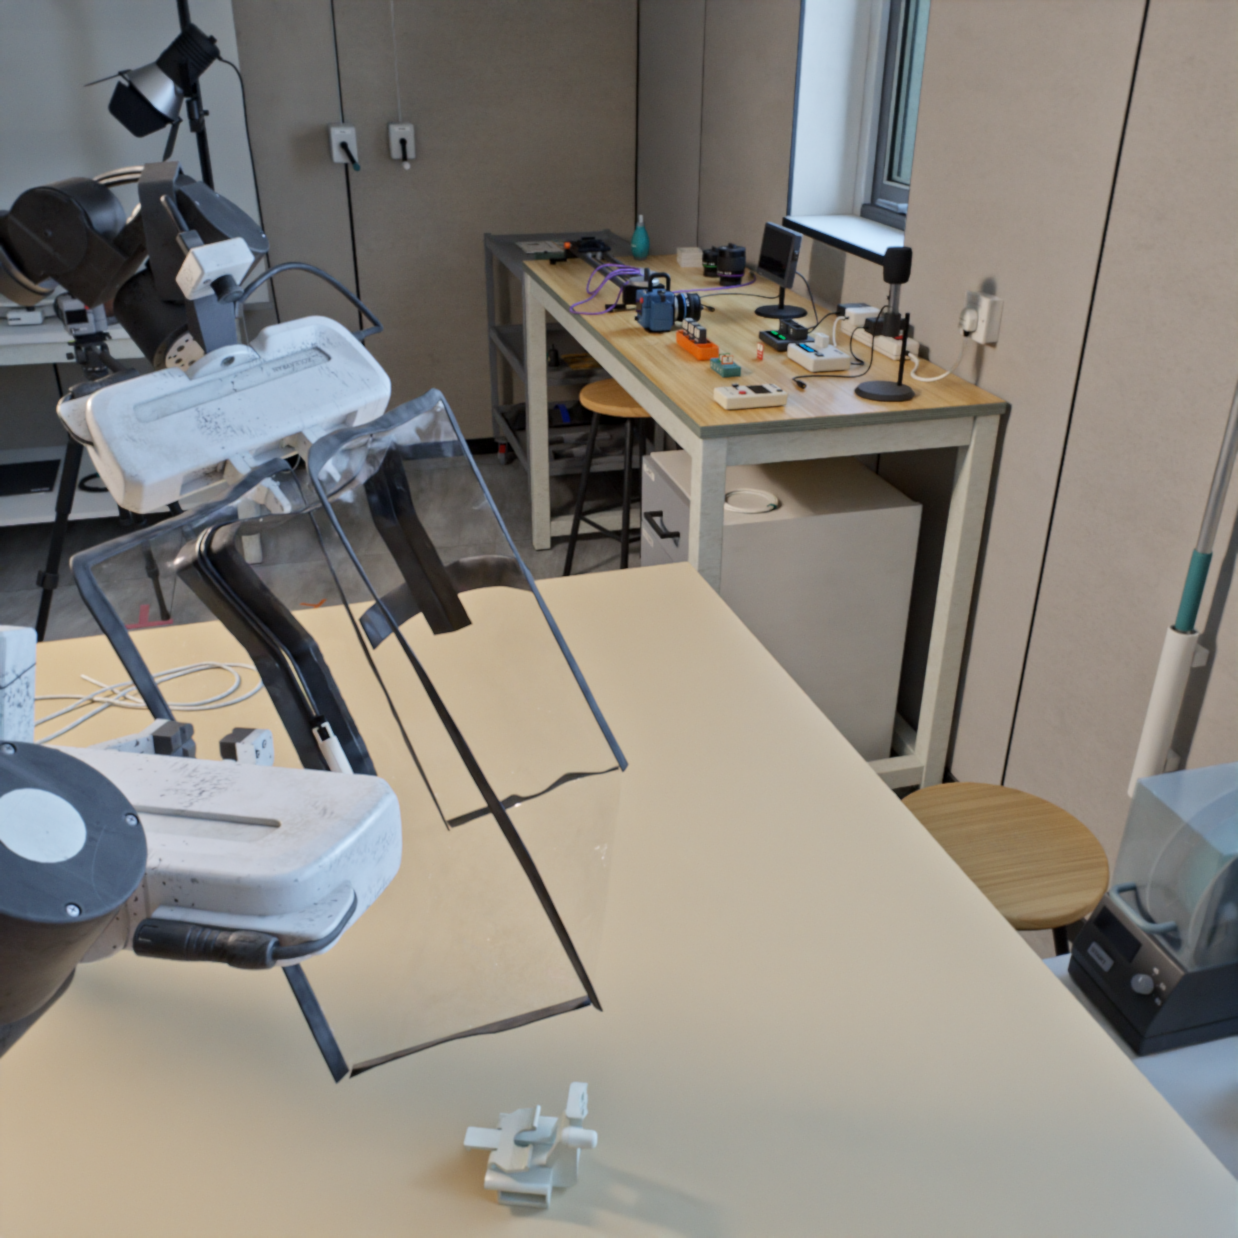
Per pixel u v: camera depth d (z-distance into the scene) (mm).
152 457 709
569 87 4102
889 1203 739
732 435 2052
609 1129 787
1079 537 2032
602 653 1379
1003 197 2132
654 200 4128
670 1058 842
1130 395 1865
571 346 4120
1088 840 1702
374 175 4059
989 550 2310
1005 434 2212
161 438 719
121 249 756
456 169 4122
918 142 2392
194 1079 822
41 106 3644
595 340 2723
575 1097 729
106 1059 837
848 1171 760
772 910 982
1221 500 1641
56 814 305
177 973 913
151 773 424
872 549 2369
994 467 2260
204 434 733
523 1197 737
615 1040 856
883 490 2425
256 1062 836
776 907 986
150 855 373
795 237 2642
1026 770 2273
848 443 2135
